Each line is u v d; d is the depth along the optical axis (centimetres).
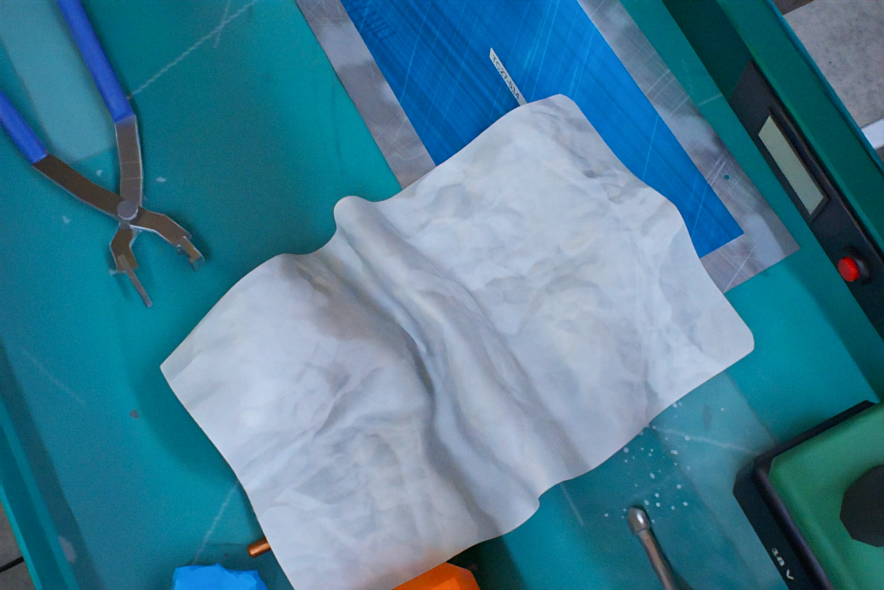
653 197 63.3
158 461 59.5
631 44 68.1
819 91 61.7
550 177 63.1
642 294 61.1
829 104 61.5
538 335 61.3
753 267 63.8
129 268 61.0
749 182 65.6
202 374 56.1
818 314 63.3
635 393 60.1
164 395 60.6
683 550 59.0
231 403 55.6
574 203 62.6
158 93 66.1
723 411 61.4
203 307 62.2
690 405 61.4
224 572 55.6
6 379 60.5
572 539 59.0
